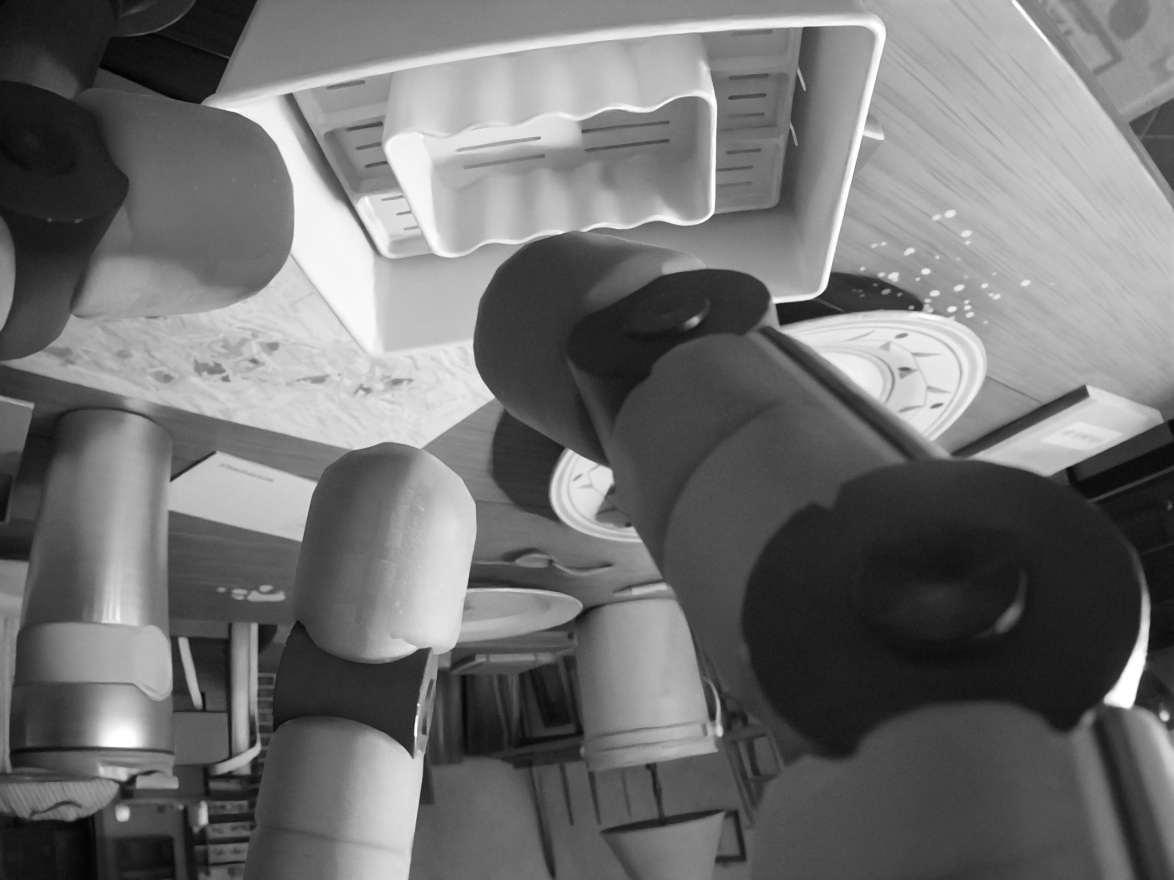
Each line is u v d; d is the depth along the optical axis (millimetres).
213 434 366
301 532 520
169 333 279
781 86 187
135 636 288
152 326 271
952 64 257
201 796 4815
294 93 142
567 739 3738
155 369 297
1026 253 387
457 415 415
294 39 121
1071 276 418
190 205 54
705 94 157
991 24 241
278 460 413
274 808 65
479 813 4674
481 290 212
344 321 183
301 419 375
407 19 126
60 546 275
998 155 309
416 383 374
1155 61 1260
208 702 5659
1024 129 296
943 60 254
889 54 248
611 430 58
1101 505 2447
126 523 303
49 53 103
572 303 63
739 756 3790
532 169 193
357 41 122
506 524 602
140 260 52
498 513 575
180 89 181
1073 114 292
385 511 80
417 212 167
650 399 52
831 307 401
